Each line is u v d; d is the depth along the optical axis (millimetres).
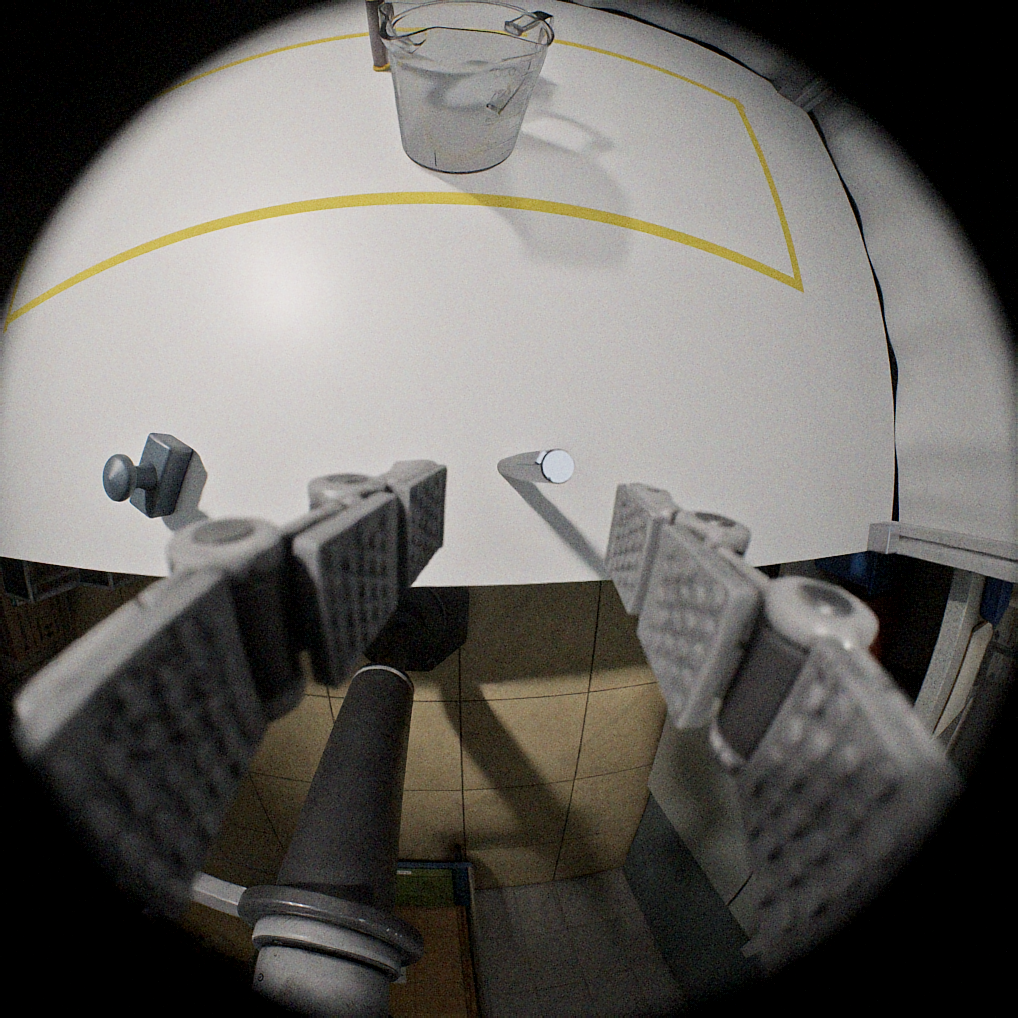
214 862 1055
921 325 272
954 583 272
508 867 1243
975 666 300
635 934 916
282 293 241
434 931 921
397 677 598
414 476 78
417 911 1014
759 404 308
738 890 543
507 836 1211
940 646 279
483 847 1205
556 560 295
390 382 263
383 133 230
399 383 264
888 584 565
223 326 236
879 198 259
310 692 1037
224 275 229
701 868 773
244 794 1041
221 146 201
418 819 1146
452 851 1190
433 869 1032
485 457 279
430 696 1090
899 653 676
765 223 290
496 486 283
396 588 69
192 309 228
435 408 270
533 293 269
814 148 289
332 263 244
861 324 324
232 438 249
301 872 203
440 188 247
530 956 858
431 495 86
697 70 251
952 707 290
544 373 278
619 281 277
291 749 1048
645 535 70
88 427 220
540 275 268
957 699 292
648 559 70
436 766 1124
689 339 291
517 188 255
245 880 1090
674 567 53
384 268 251
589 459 290
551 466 143
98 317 206
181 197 204
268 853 1086
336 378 257
